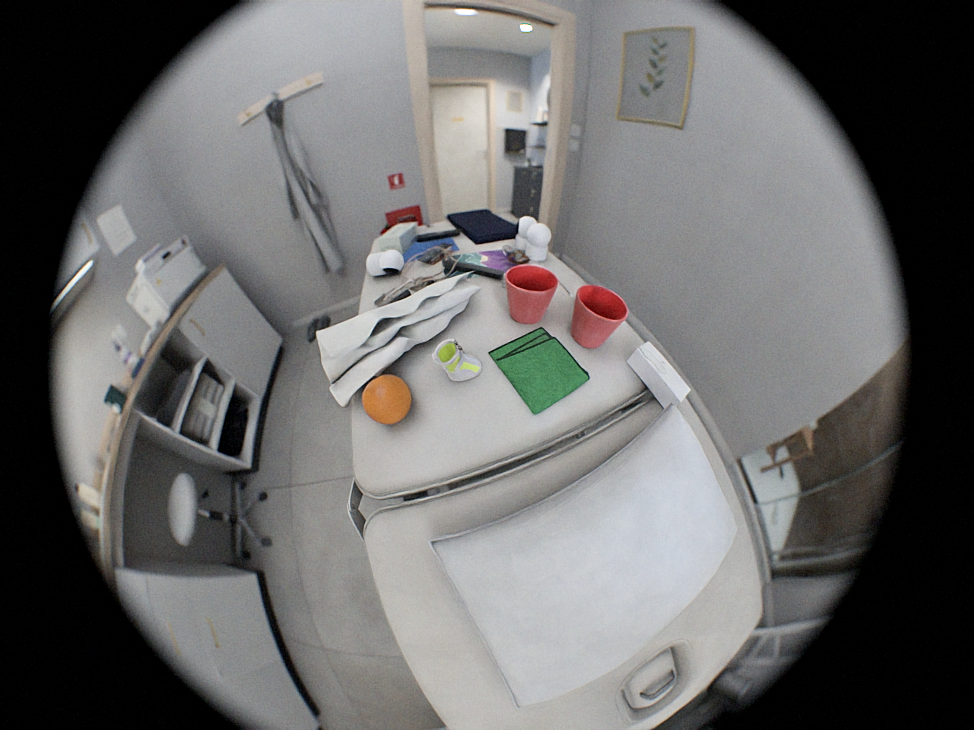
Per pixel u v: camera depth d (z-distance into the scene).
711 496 0.143
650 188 0.718
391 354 0.328
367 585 0.500
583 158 1.023
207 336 0.515
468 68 0.973
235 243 0.675
